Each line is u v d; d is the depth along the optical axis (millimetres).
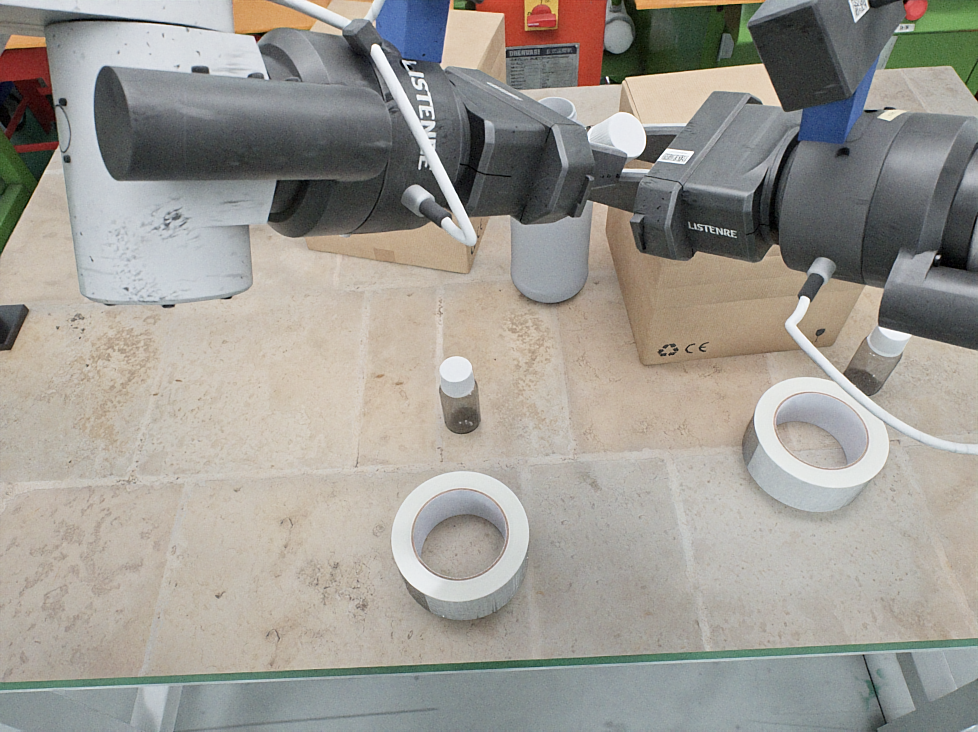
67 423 738
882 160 337
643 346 729
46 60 1940
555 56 1518
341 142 261
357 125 263
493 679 1335
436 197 338
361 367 764
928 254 333
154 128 216
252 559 642
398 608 610
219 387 757
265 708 1322
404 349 776
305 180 297
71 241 901
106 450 717
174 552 649
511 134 349
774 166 379
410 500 617
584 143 372
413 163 316
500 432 709
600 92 1039
